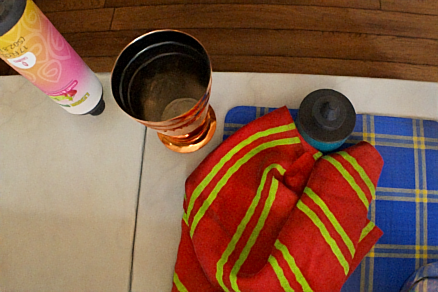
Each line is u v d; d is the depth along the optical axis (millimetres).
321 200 351
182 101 414
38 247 396
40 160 425
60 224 401
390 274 356
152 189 404
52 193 412
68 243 394
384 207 375
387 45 1414
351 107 367
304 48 1436
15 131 439
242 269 341
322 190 356
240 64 1437
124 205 402
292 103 419
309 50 1432
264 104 421
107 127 429
